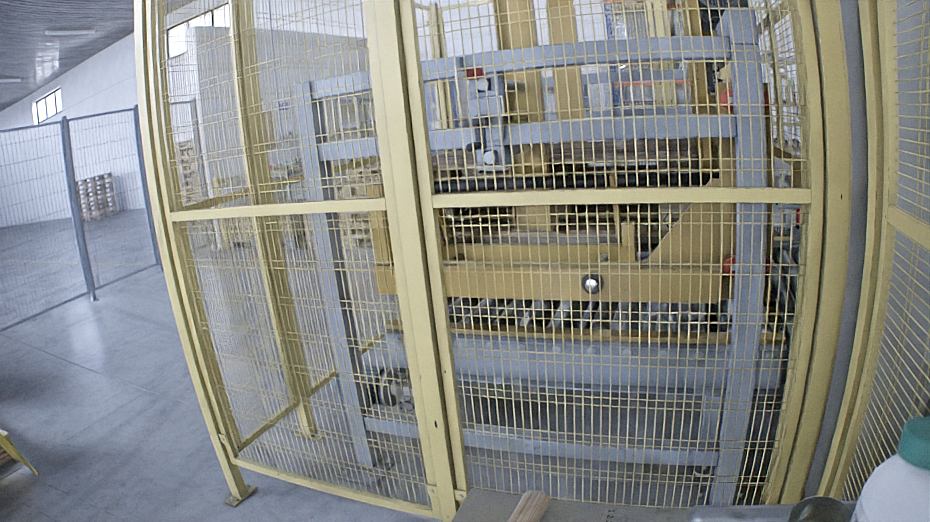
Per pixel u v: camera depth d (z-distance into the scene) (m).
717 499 1.576
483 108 1.520
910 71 0.792
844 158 0.884
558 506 0.596
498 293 1.757
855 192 1.097
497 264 1.765
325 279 1.898
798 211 1.704
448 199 1.243
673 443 1.638
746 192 0.998
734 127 1.293
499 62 1.478
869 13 0.700
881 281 0.789
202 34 6.186
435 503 1.528
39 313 4.273
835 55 0.833
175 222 1.642
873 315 0.826
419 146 1.233
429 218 1.274
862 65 0.934
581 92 2.597
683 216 1.516
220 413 1.812
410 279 1.322
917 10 0.758
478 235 2.121
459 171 2.547
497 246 1.990
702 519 0.520
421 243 1.292
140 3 1.436
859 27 0.909
